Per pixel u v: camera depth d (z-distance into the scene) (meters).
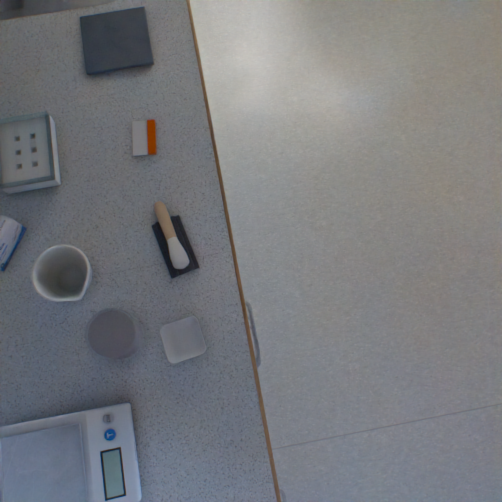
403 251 1.969
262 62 2.183
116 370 0.986
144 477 0.937
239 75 2.168
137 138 1.102
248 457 0.944
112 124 1.119
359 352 1.873
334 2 2.257
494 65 2.171
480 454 1.782
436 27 2.221
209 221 1.061
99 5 1.197
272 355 1.873
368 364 1.862
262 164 2.064
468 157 2.065
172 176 1.087
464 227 1.991
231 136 2.097
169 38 1.173
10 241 1.018
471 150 2.073
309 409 1.824
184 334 1.001
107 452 0.909
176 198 1.074
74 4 1.196
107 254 1.044
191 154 1.099
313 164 2.063
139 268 1.036
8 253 1.026
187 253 1.030
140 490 0.921
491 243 1.974
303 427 1.809
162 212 1.038
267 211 2.014
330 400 1.831
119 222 1.061
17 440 0.899
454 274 1.944
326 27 2.225
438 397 1.831
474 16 2.234
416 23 2.227
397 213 2.008
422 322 1.899
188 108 1.127
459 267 1.951
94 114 1.125
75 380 0.982
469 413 1.817
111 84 1.144
